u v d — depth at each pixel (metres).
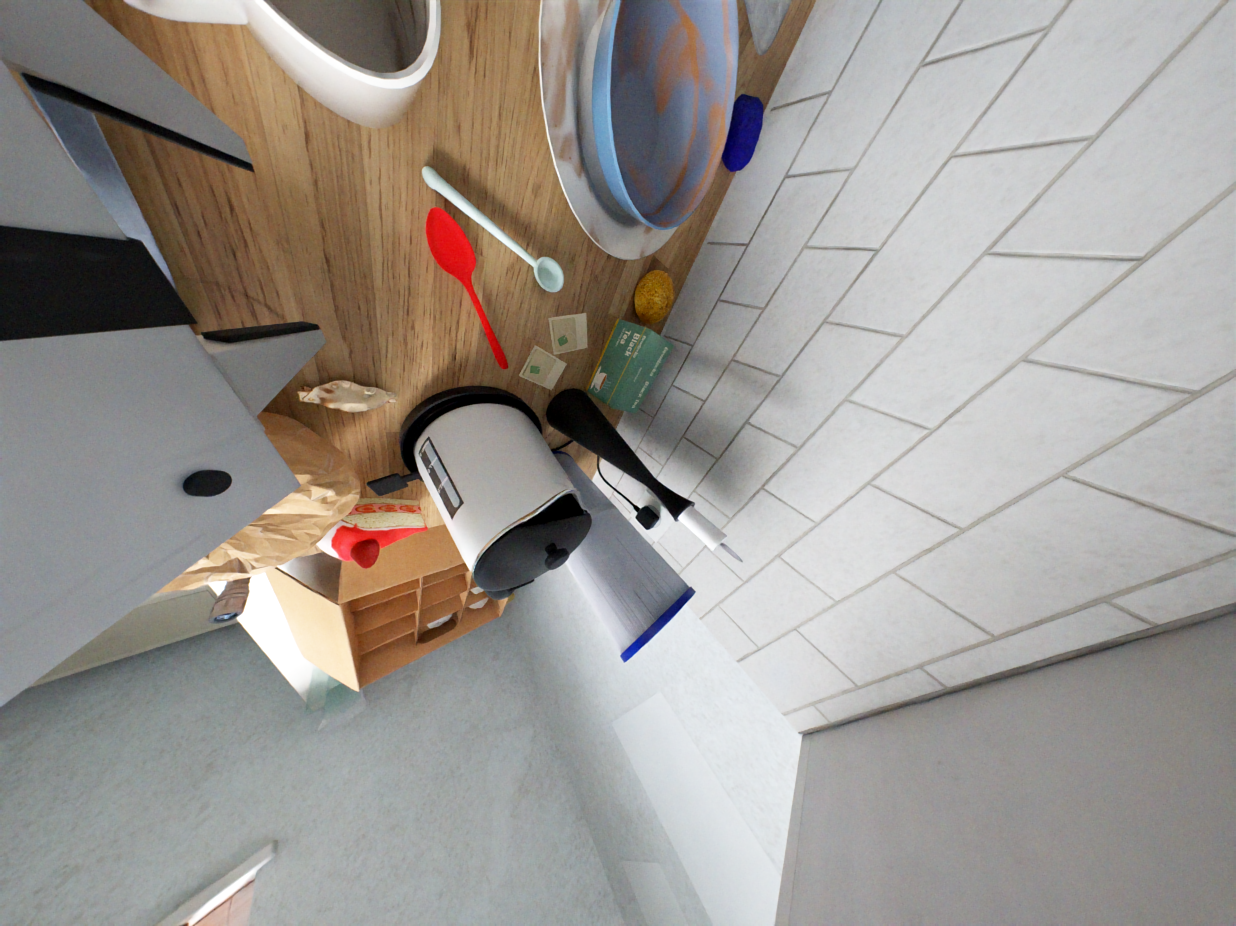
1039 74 0.184
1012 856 0.145
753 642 0.363
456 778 0.770
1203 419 0.155
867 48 0.243
